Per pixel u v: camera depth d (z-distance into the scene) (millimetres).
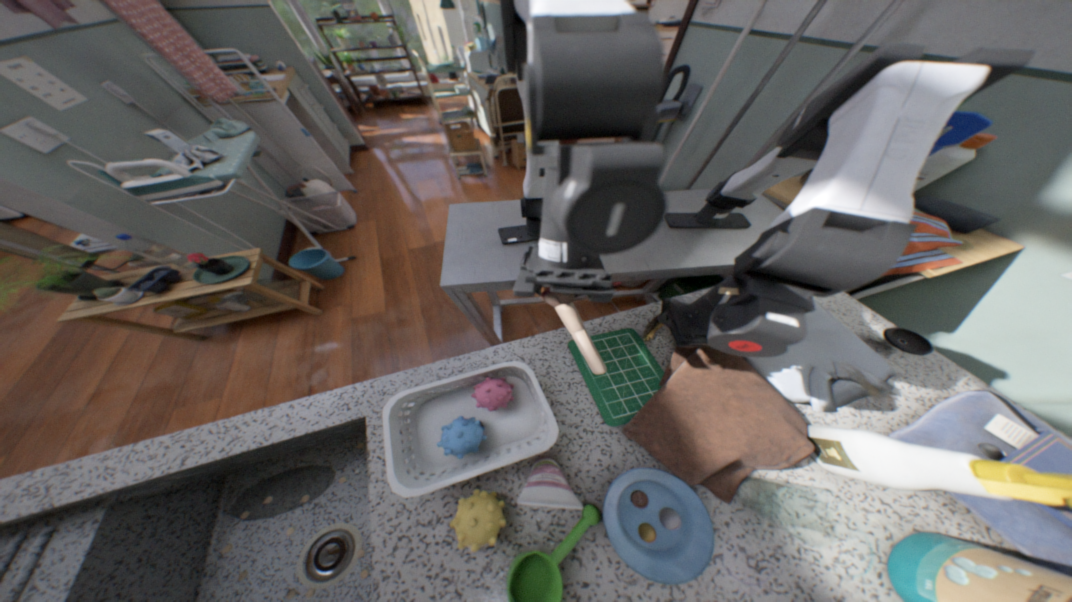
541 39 128
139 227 1026
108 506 369
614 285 1540
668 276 575
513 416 364
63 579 323
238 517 470
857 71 220
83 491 320
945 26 563
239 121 1380
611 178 117
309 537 452
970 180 609
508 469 329
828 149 234
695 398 358
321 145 2226
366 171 2535
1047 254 563
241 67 1869
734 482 312
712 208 570
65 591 317
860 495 309
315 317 1465
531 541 287
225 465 422
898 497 308
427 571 274
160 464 337
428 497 312
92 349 1354
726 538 287
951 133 504
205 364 1295
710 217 589
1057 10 466
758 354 233
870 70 208
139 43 1381
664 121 1150
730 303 244
